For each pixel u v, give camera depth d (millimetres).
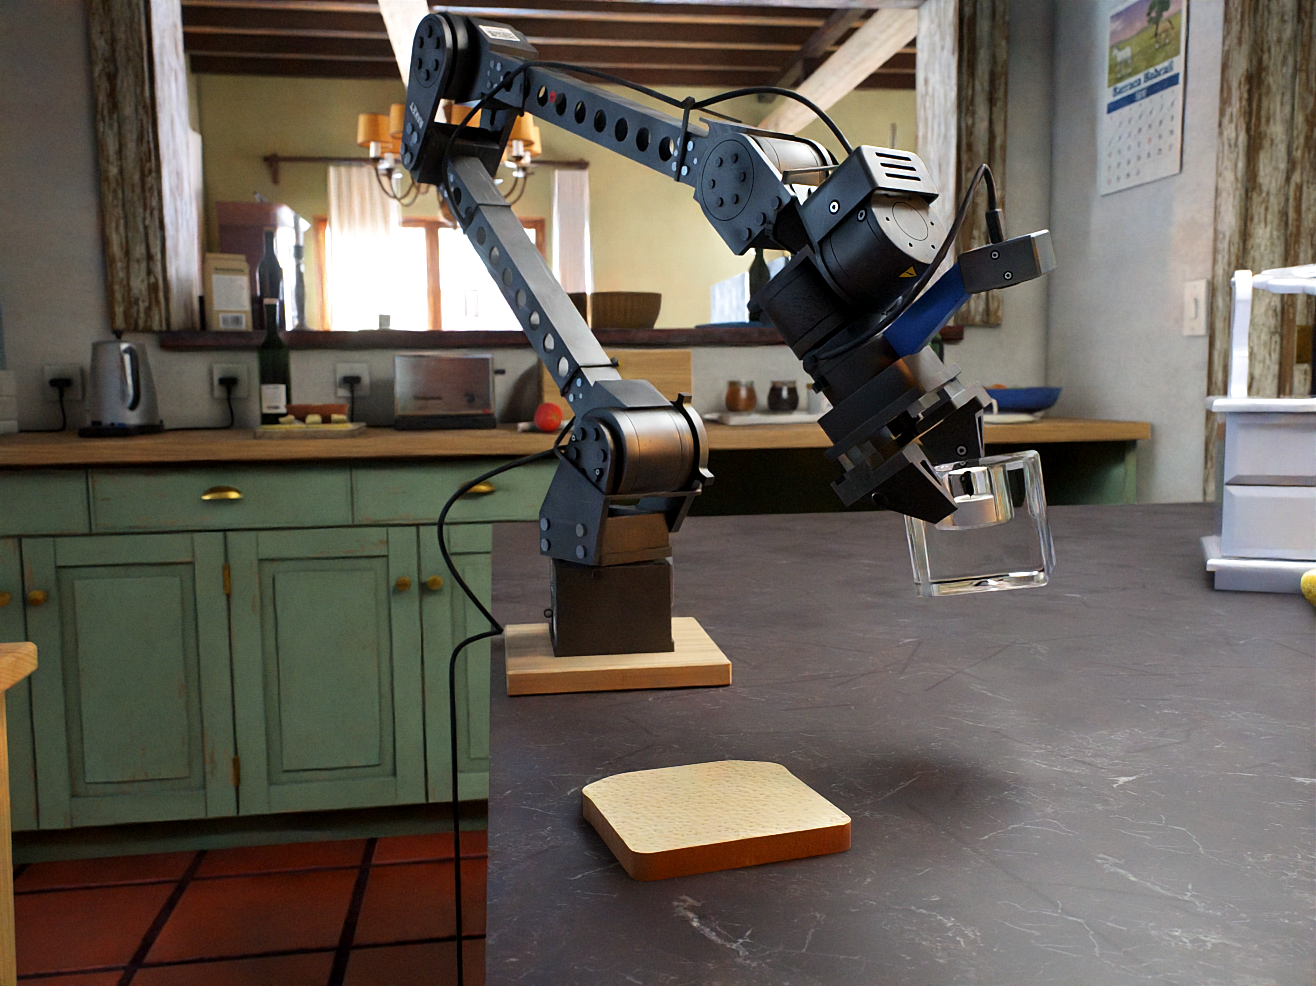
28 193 2885
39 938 2212
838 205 663
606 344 3117
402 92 8602
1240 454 1184
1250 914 493
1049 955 459
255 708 2522
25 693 2454
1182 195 2638
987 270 645
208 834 2601
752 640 998
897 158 672
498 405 3093
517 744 726
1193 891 514
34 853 2553
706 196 744
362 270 8545
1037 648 958
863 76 6745
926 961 455
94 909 2325
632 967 452
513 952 466
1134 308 2839
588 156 8832
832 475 3225
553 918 494
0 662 1138
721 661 852
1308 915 492
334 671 2540
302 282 3242
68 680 2472
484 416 2814
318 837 2635
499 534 1687
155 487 2451
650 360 2813
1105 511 1864
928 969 449
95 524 2442
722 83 8744
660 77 8677
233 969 2078
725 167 728
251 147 8496
